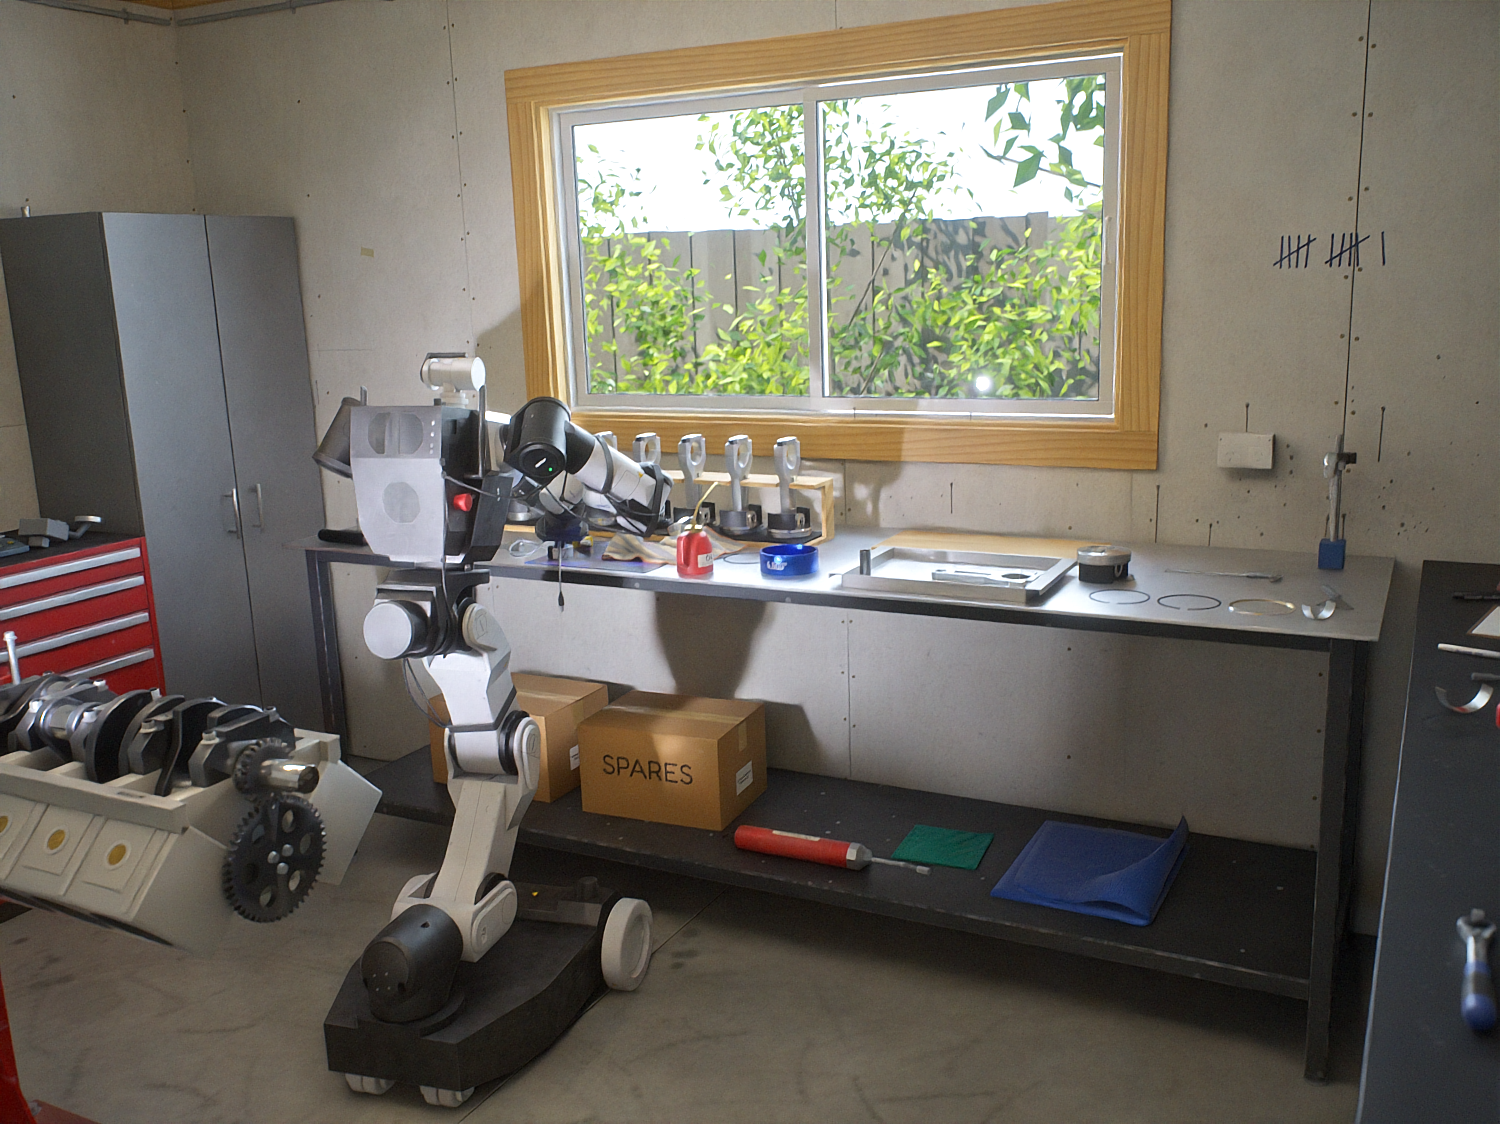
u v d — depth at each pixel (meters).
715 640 3.803
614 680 3.997
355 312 4.164
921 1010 2.900
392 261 4.056
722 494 3.693
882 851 3.182
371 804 2.076
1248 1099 2.555
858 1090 2.625
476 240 3.897
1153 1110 2.532
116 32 4.077
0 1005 2.370
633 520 2.755
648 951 3.083
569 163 3.783
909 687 3.552
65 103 3.945
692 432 3.675
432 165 3.914
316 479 4.321
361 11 3.917
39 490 3.935
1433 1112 1.042
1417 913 1.356
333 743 1.994
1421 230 2.789
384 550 2.598
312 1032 2.895
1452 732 1.860
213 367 3.931
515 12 3.679
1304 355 2.942
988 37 3.093
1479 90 2.692
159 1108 2.644
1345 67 2.792
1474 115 2.705
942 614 2.744
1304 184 2.872
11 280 3.798
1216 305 3.004
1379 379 2.883
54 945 3.323
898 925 3.278
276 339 4.135
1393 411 2.884
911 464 3.419
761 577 2.951
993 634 3.412
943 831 3.272
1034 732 3.416
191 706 1.903
